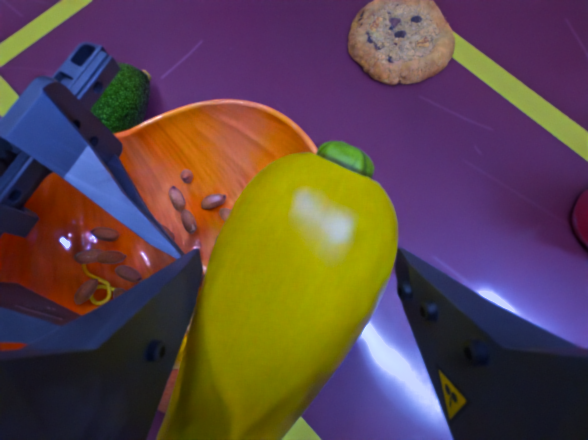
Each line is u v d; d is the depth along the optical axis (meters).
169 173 0.269
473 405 0.082
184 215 0.265
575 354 0.056
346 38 0.334
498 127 0.304
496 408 0.074
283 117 0.237
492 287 0.269
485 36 0.330
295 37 0.336
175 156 0.264
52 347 0.072
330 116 0.312
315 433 0.246
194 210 0.279
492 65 0.321
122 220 0.135
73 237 0.261
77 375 0.067
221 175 0.277
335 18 0.340
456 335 0.087
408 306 0.114
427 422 0.246
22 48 0.341
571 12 0.334
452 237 0.280
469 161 0.297
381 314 0.266
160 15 0.347
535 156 0.296
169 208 0.276
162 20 0.346
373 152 0.301
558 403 0.058
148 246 0.274
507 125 0.305
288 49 0.332
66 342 0.073
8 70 0.335
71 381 0.065
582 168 0.292
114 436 0.079
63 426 0.064
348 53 0.329
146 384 0.091
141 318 0.087
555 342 0.073
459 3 0.341
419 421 0.246
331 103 0.315
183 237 0.275
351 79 0.321
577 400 0.055
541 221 0.281
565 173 0.292
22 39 0.344
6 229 0.143
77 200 0.259
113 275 0.266
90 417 0.071
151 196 0.274
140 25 0.345
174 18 0.346
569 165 0.293
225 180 0.278
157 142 0.252
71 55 0.156
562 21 0.332
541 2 0.338
